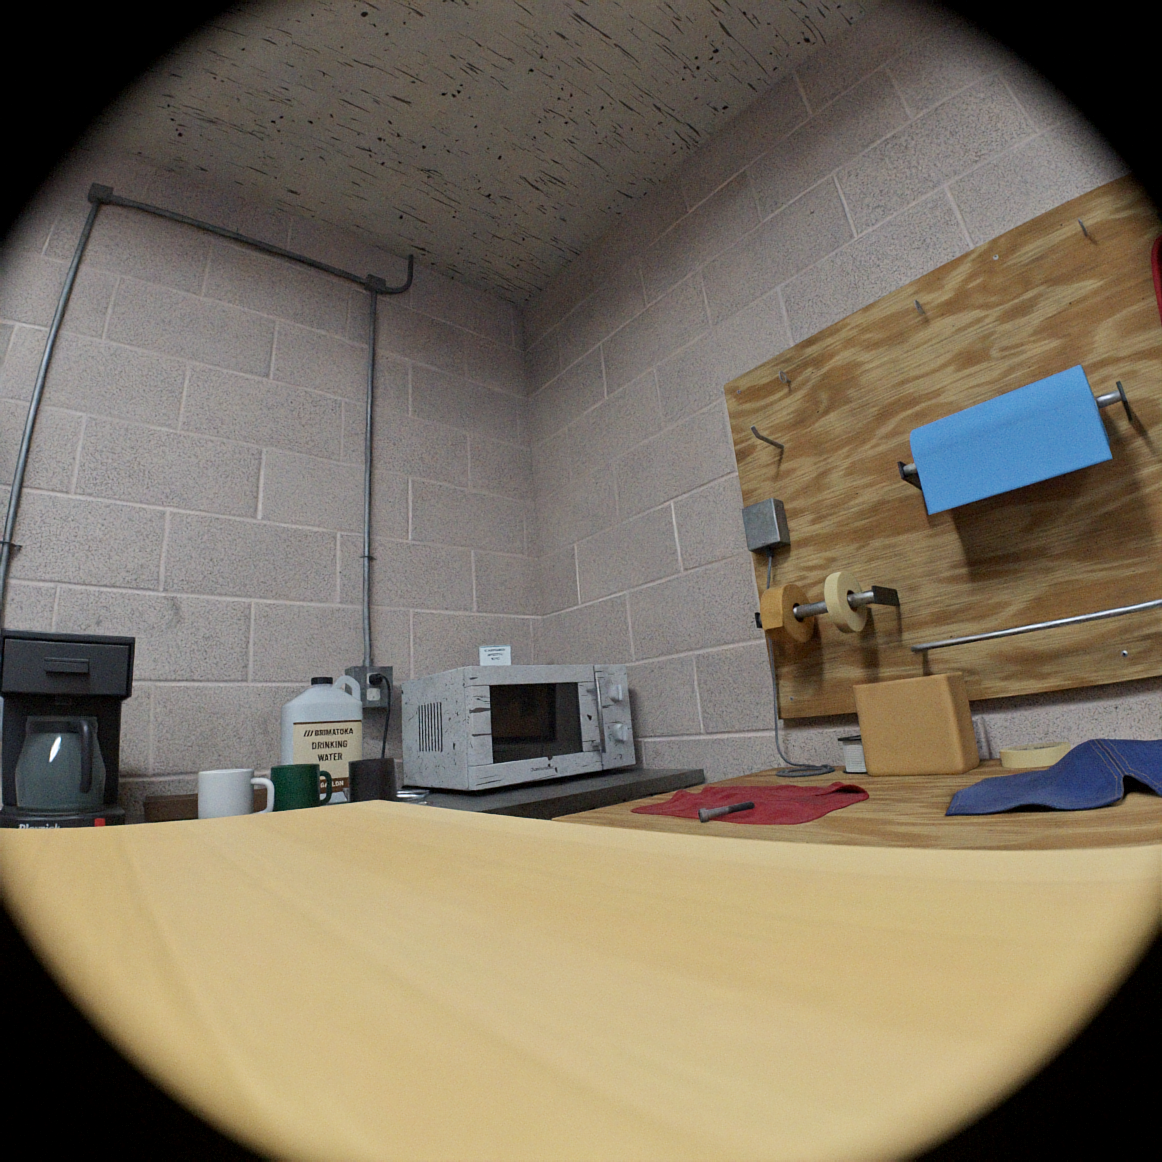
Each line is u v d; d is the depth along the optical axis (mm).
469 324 2033
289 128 1391
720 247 1493
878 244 1160
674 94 1422
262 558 1402
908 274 1108
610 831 316
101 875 242
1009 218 959
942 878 171
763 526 1234
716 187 1521
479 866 257
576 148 1568
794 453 1245
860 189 1197
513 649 1818
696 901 183
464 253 1922
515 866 252
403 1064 96
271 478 1462
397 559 1639
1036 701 885
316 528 1512
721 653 1372
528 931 168
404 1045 103
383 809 480
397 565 1635
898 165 1130
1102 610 804
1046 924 122
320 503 1532
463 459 1873
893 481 1077
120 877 241
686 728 1428
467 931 171
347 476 1601
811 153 1298
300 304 1624
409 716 1424
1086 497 833
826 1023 99
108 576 1170
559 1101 84
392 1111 81
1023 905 137
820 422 1204
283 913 193
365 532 1569
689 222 1588
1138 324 778
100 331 1252
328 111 1364
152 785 1132
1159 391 756
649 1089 85
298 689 1384
